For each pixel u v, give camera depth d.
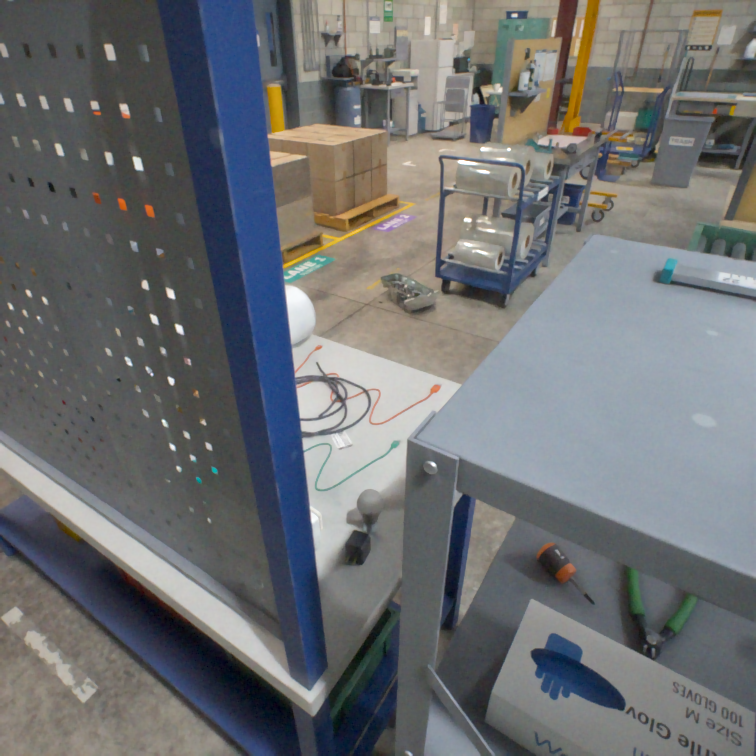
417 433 0.321
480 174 3.176
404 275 3.778
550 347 0.405
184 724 1.434
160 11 0.276
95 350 0.626
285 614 0.586
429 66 9.317
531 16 10.446
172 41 0.281
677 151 6.158
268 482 0.460
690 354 0.396
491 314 3.504
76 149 0.448
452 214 5.431
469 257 3.503
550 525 0.289
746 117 7.286
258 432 0.428
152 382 0.582
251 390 0.404
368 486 0.970
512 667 0.550
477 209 5.579
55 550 1.683
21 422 0.962
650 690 0.530
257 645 0.719
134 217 0.449
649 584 0.706
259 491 0.478
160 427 0.628
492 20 10.861
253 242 0.341
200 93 0.288
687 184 6.276
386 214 5.444
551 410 0.338
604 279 0.516
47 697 1.494
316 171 4.874
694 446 0.308
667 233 4.885
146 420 0.641
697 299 0.476
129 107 0.385
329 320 3.444
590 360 0.389
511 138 4.051
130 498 0.821
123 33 0.353
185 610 0.772
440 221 3.439
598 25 9.919
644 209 5.545
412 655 0.444
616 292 0.490
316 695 0.665
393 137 9.434
